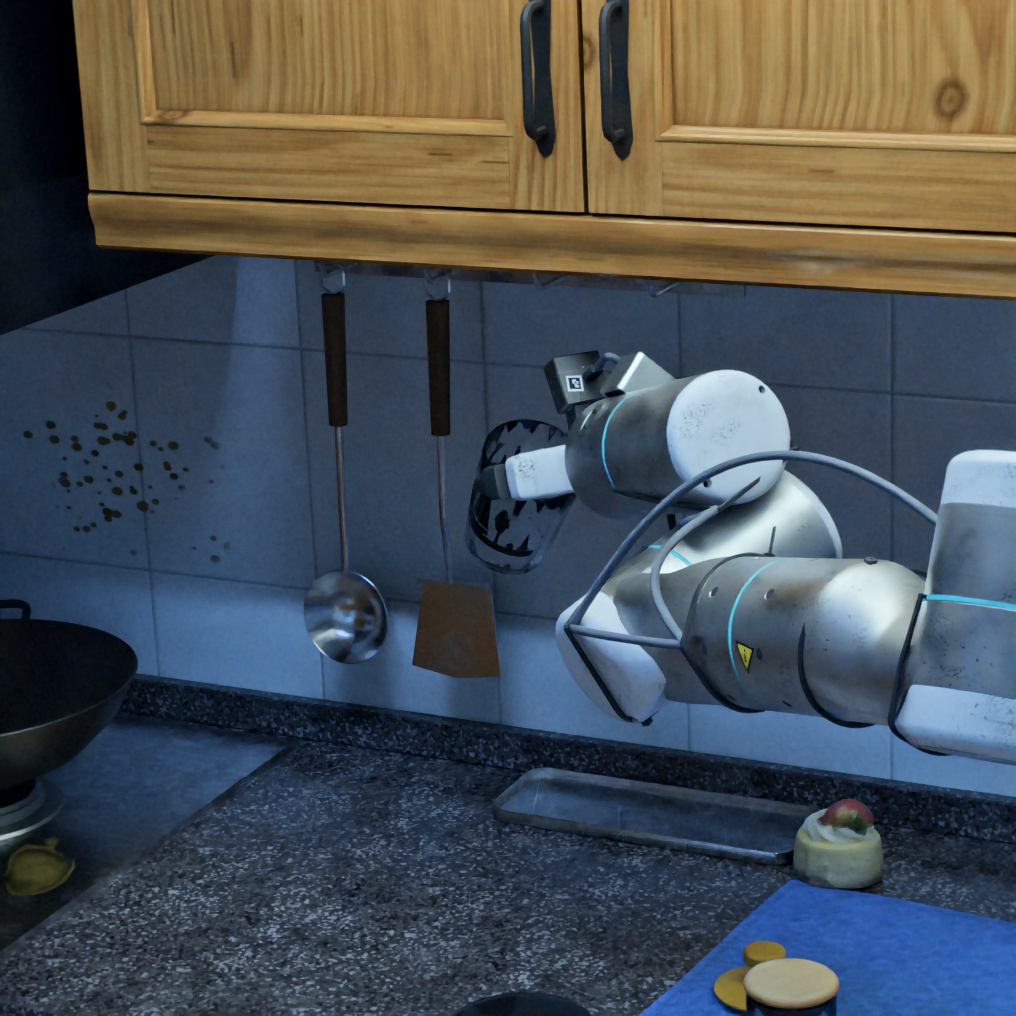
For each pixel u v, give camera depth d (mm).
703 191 1924
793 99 1879
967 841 2319
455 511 2492
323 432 2533
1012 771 2312
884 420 2271
